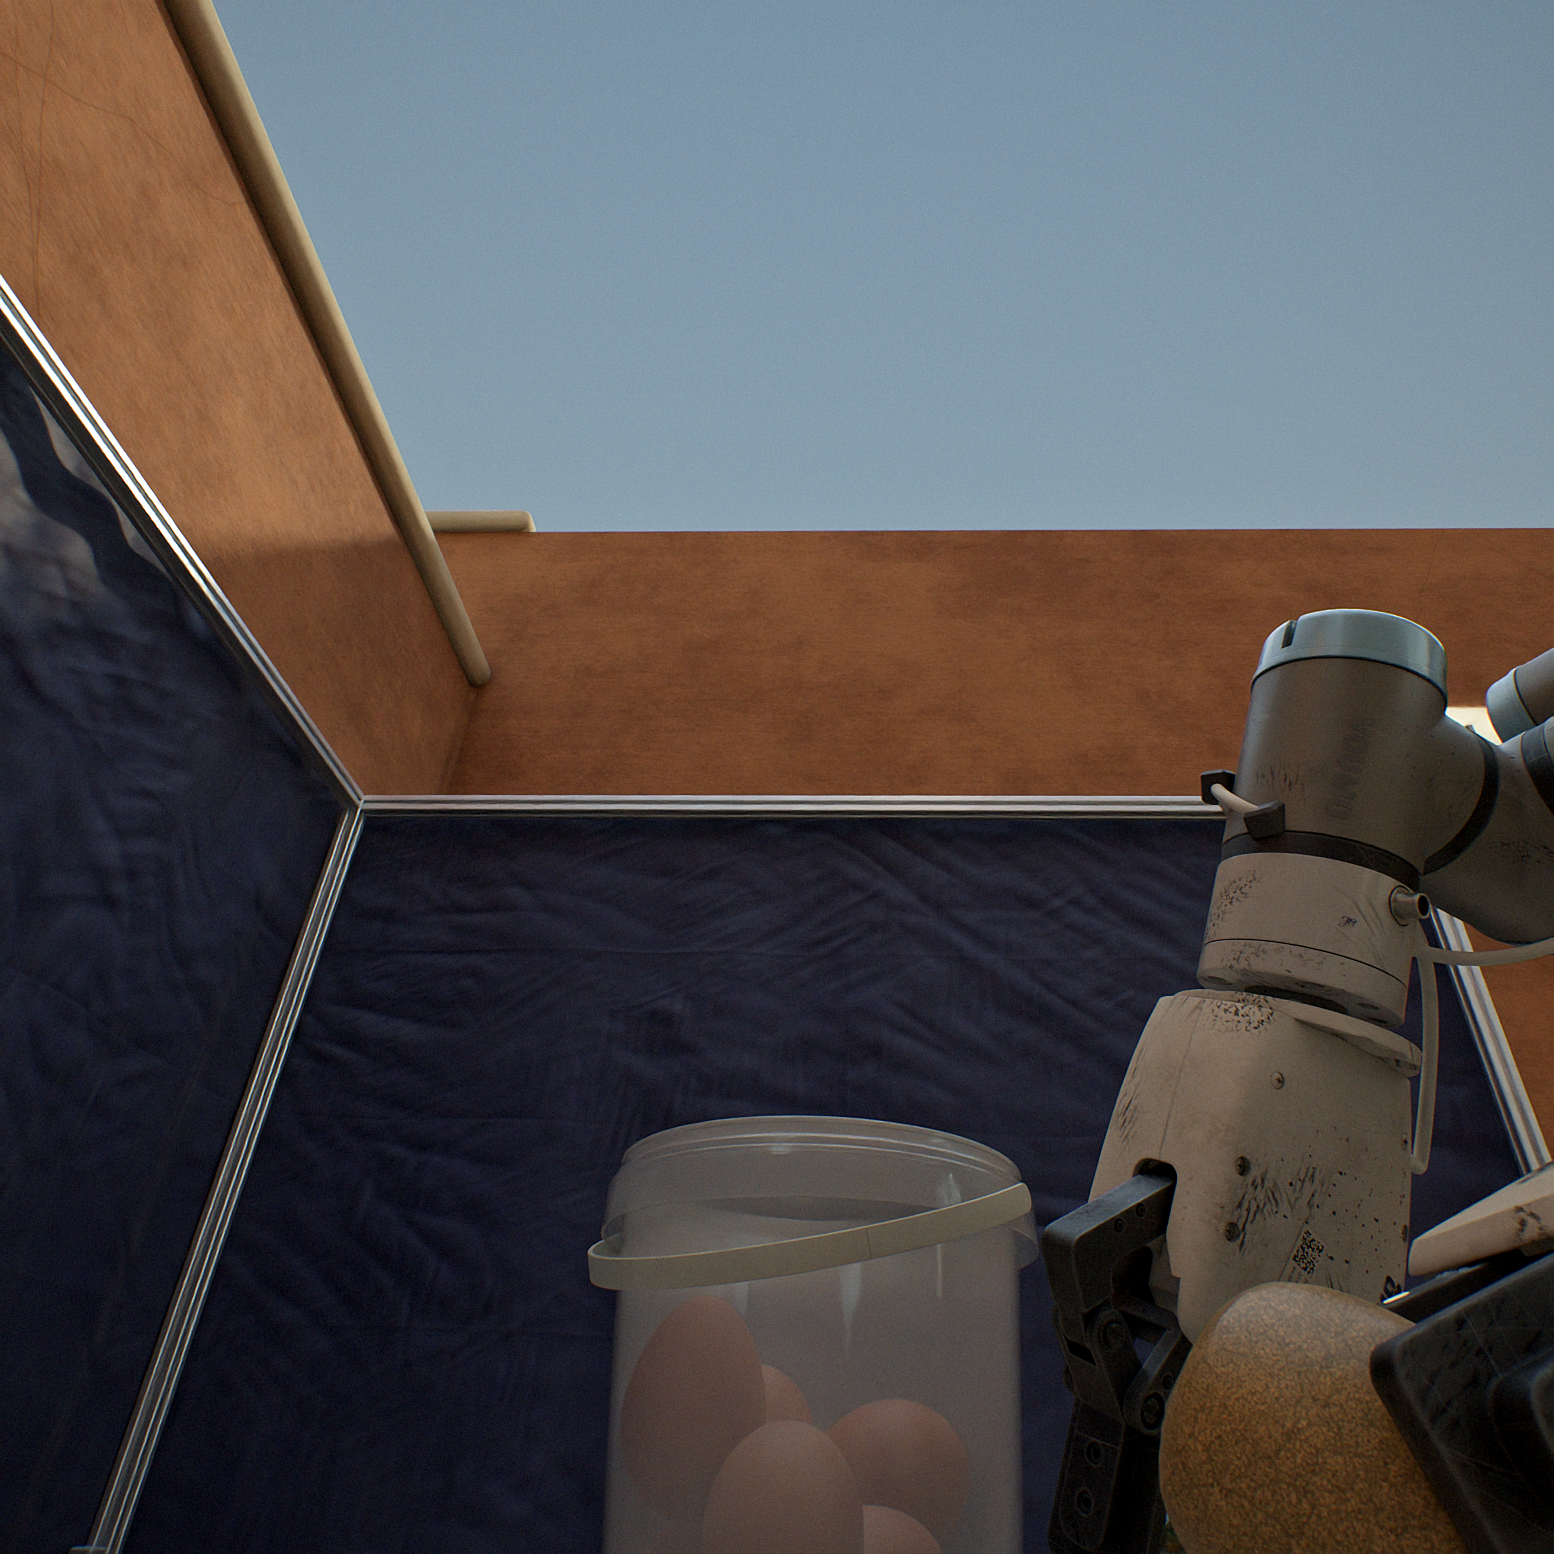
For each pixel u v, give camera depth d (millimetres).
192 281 1410
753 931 1088
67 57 1182
